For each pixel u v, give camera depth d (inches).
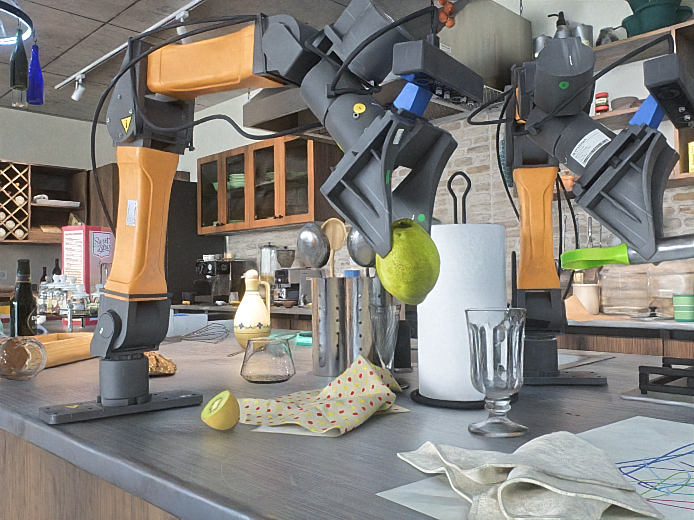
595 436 25.97
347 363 41.68
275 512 18.09
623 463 22.17
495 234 33.24
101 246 104.25
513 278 33.61
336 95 24.04
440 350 33.03
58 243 233.03
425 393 33.87
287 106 147.75
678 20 115.25
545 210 38.08
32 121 244.05
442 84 21.86
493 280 33.03
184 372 46.62
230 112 230.51
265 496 19.45
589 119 26.28
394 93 148.44
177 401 33.32
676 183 115.32
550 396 35.07
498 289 33.26
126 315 30.89
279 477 21.31
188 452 24.62
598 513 16.80
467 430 27.51
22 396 37.58
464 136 156.67
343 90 23.73
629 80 127.45
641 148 23.92
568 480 18.71
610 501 17.11
